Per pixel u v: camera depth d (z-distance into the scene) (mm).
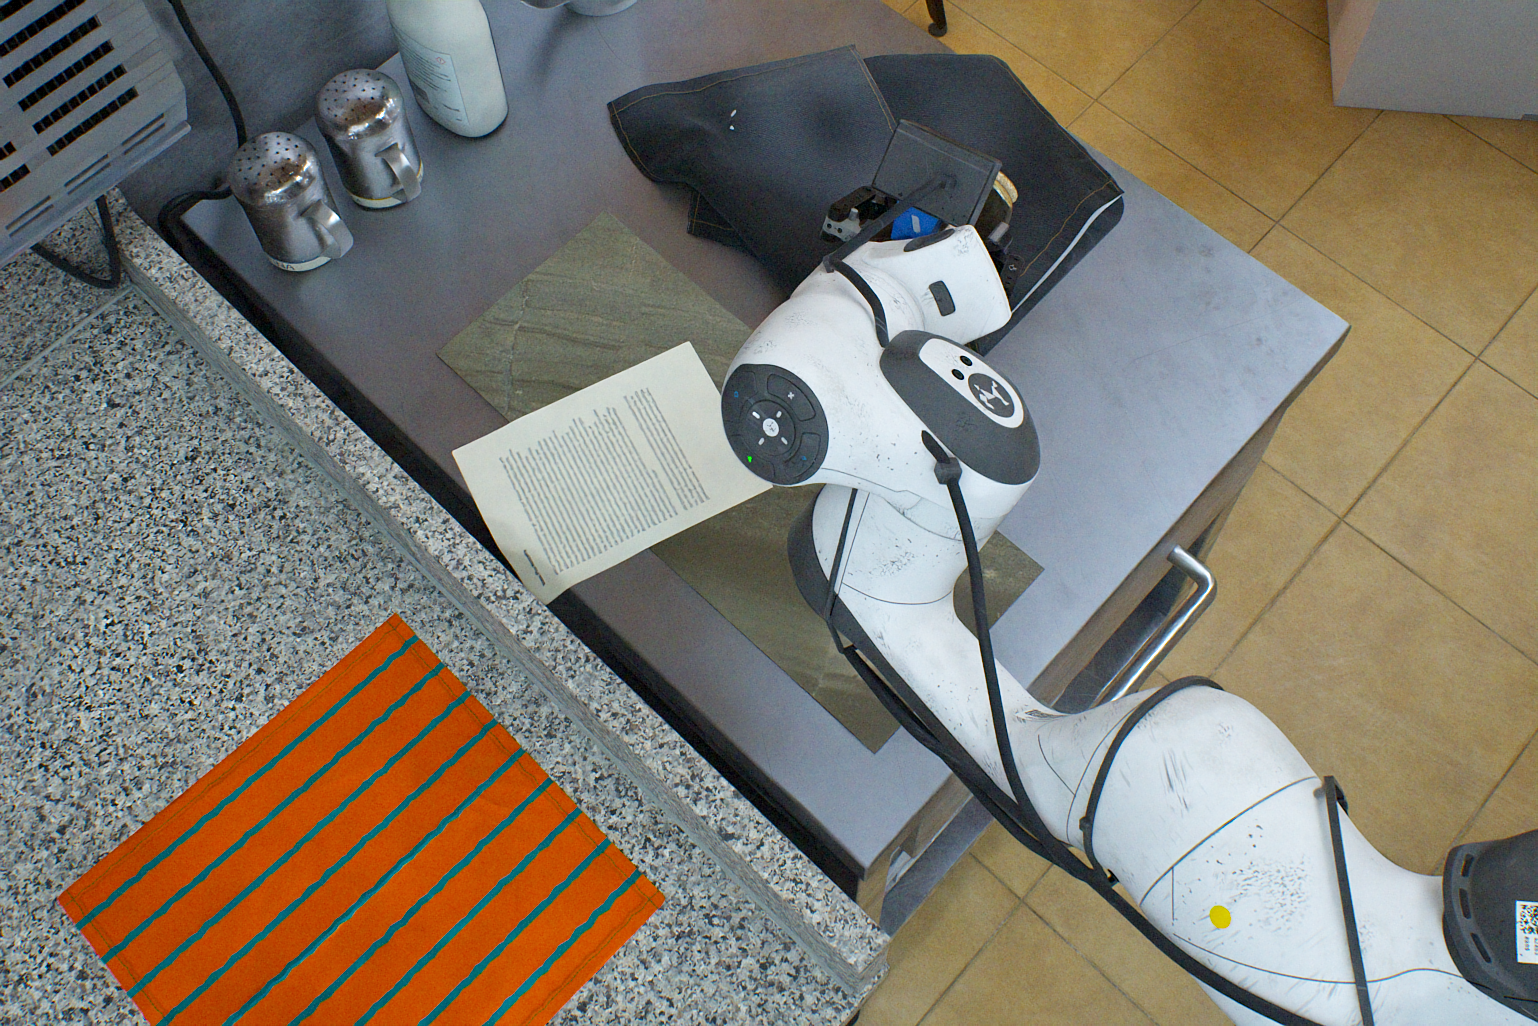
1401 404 2288
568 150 1461
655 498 1286
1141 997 1911
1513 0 2319
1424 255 2409
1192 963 783
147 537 1283
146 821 1172
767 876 1070
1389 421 2275
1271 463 2247
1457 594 2148
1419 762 2039
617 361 1349
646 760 1110
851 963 1043
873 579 958
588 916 1132
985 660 867
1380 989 749
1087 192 1405
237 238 1422
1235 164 2498
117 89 932
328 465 1271
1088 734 844
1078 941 1943
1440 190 2466
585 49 1518
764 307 1375
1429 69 2457
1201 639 2125
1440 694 2082
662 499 1286
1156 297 1371
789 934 1122
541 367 1348
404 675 1221
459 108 1430
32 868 1158
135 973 1120
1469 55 2422
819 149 1424
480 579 1178
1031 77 2591
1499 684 2086
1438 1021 766
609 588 1253
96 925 1137
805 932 1086
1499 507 2207
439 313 1379
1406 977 755
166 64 948
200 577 1265
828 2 1540
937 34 2633
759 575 1253
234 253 1414
